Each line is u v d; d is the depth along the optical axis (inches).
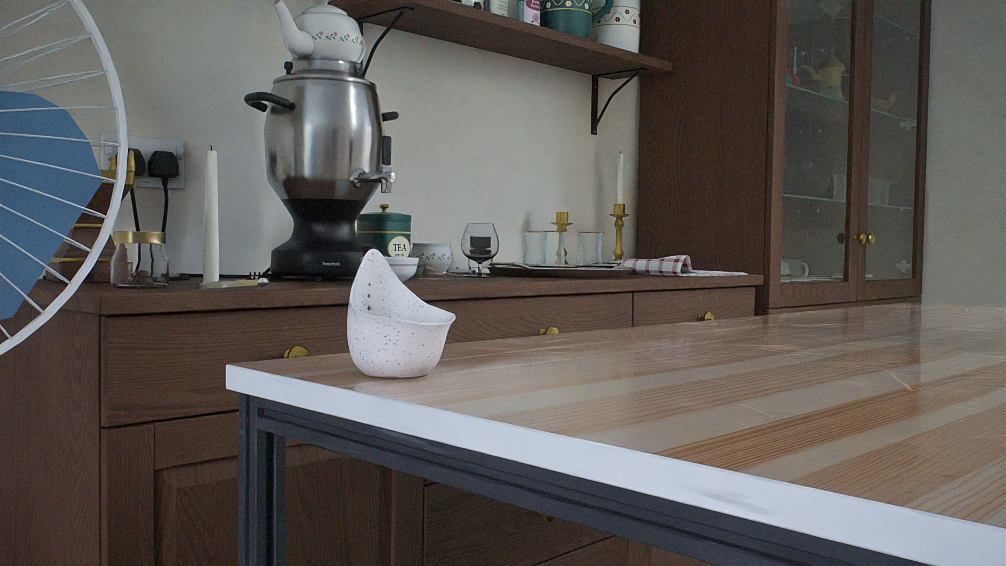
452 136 83.03
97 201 52.95
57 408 47.59
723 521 22.17
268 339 49.68
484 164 86.15
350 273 59.74
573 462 25.02
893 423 27.74
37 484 49.79
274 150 59.29
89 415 44.72
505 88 87.82
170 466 45.90
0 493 54.03
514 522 64.72
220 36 66.11
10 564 53.03
